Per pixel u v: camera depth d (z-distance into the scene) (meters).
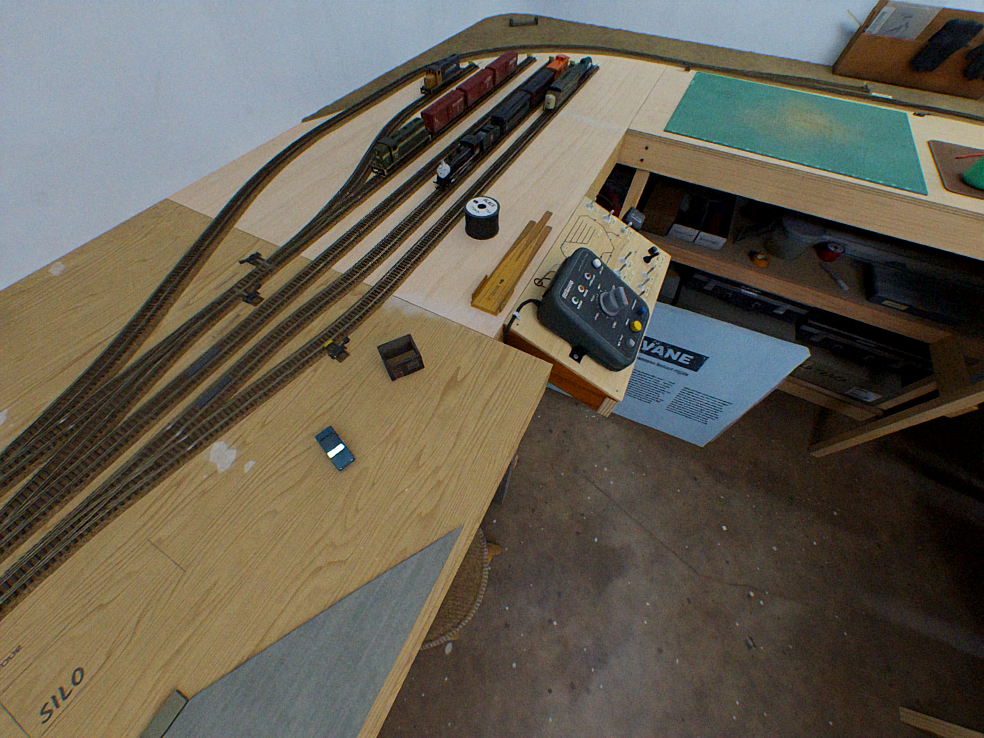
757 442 1.515
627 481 1.415
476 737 1.011
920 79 1.006
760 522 1.339
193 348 0.487
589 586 1.217
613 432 1.529
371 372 0.470
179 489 0.385
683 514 1.350
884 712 1.055
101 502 0.372
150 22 0.567
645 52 1.157
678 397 1.359
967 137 0.869
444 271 0.578
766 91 0.996
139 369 0.457
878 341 1.382
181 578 0.340
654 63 1.108
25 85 0.486
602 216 0.697
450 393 0.455
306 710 0.289
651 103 0.946
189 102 0.651
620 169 1.315
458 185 0.711
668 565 1.256
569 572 1.239
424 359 0.483
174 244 0.604
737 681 1.088
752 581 1.233
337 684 0.298
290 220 0.645
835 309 1.277
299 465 0.401
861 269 1.328
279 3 0.715
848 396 1.523
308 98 0.847
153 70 0.592
